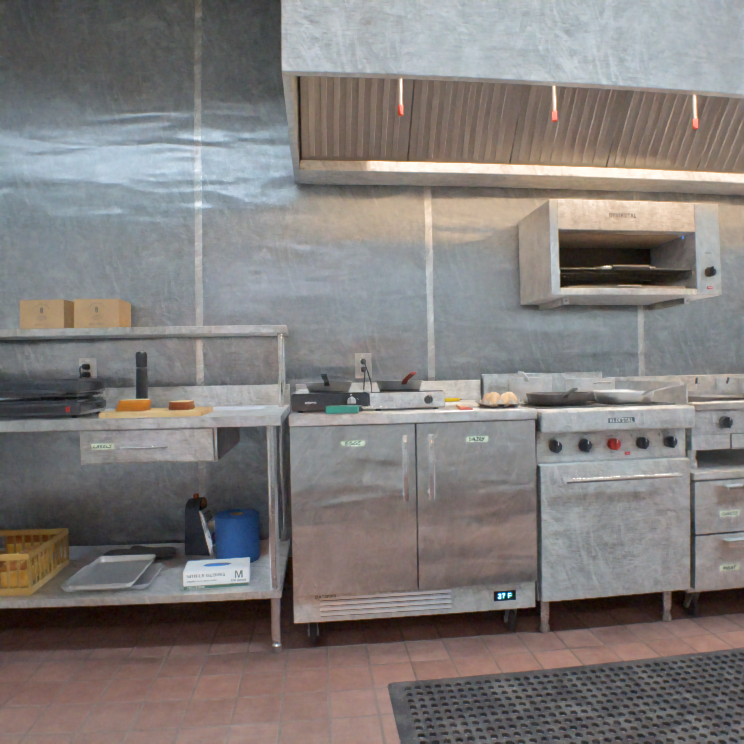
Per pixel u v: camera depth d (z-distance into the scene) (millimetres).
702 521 2197
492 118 2586
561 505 2142
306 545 2050
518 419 2125
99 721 1664
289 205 2801
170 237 2740
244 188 2779
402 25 1768
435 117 2562
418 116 2558
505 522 2127
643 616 2324
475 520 2116
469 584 2111
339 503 2064
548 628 2210
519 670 1936
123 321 2547
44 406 2056
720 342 3035
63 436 2677
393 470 2086
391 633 2248
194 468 2740
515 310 2915
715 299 3035
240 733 1613
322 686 1865
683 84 1867
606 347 2965
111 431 2016
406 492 2028
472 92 2508
